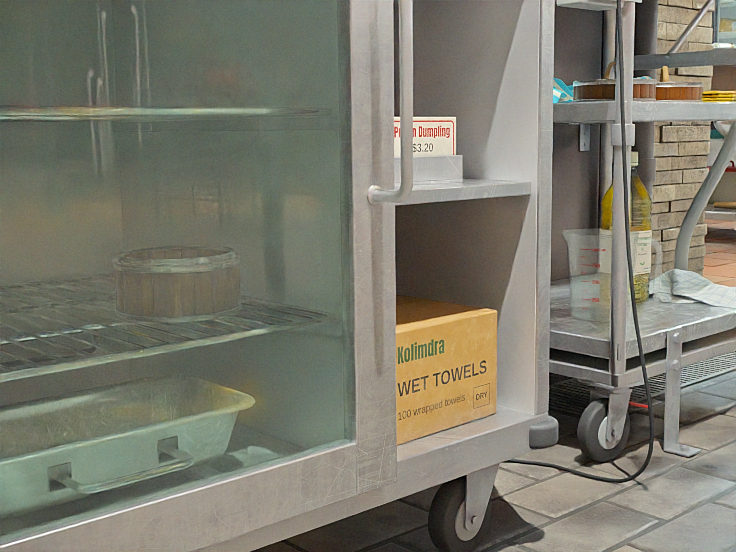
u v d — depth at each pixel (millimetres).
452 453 1110
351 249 949
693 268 2522
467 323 1160
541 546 1252
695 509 1365
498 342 1240
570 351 1566
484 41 1205
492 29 1194
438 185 1107
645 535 1278
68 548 777
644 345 1542
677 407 1616
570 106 1515
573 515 1350
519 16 1162
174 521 841
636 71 2175
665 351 1651
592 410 1531
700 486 1452
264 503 904
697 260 2529
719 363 2192
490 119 1211
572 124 2012
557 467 1525
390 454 1007
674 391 1605
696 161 2482
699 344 1700
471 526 1206
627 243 1392
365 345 969
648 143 2194
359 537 1287
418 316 1161
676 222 2454
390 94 957
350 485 974
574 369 1561
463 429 1155
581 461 1564
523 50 1163
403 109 907
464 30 1227
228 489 875
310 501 941
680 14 2372
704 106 1590
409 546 1261
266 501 905
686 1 2379
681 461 1563
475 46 1217
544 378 1210
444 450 1101
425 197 1058
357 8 919
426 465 1083
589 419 1525
